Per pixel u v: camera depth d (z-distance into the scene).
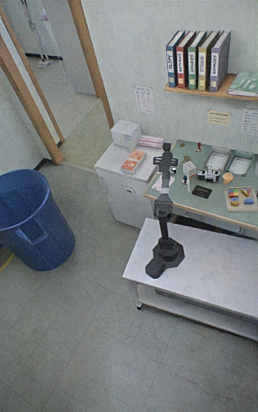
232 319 1.956
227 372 1.972
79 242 2.842
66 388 2.095
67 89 4.744
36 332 2.379
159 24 1.710
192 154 2.162
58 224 2.462
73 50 4.024
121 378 2.064
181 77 1.670
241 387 1.916
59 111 4.384
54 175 3.520
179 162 2.137
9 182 2.533
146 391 1.991
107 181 2.371
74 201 3.193
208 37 1.554
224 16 1.527
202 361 2.033
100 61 2.111
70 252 2.739
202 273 1.788
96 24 1.908
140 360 2.108
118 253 2.682
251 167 1.978
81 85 4.452
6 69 2.690
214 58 1.501
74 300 2.483
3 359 2.304
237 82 1.610
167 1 1.603
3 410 2.108
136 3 1.689
